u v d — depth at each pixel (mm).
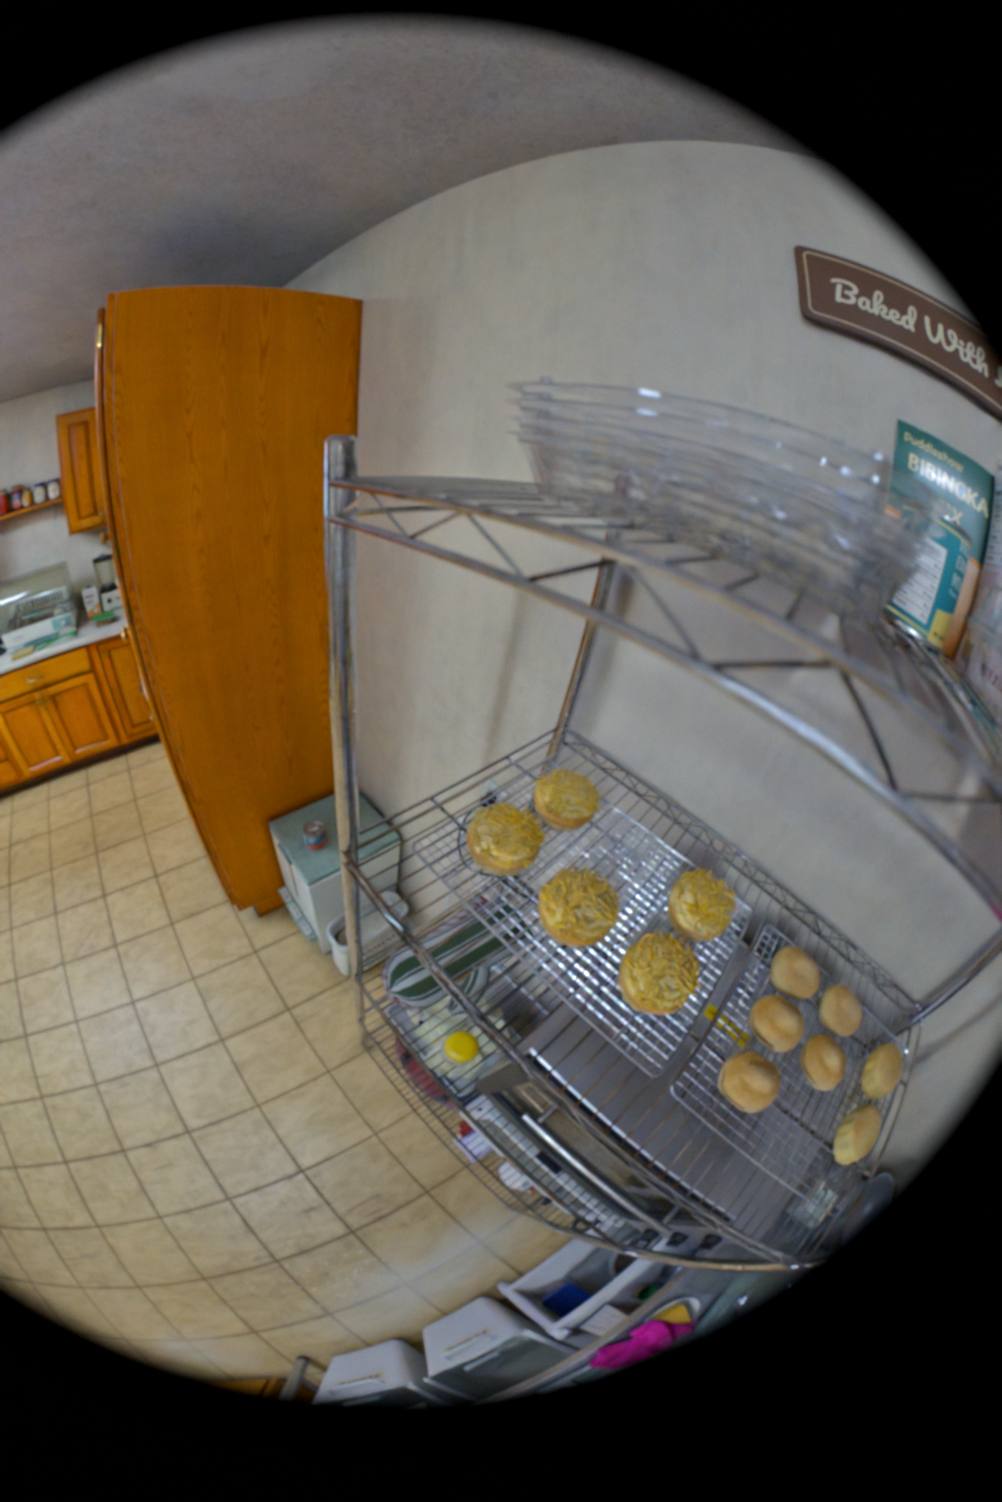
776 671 400
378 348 769
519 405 576
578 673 634
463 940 753
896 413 137
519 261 421
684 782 562
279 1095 1091
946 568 102
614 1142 206
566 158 213
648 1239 184
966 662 111
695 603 475
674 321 313
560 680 720
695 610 478
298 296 654
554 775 516
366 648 1257
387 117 169
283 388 783
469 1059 560
